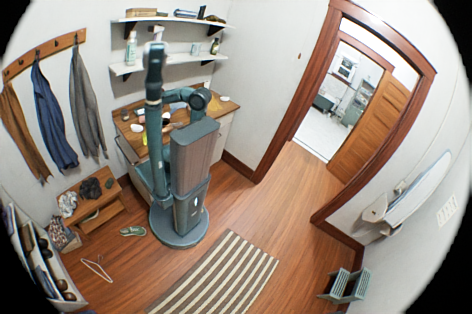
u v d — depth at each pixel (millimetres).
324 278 1099
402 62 1122
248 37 1302
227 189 1843
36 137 424
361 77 3902
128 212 1267
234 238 1400
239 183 1953
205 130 573
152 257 1030
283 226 1612
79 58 486
